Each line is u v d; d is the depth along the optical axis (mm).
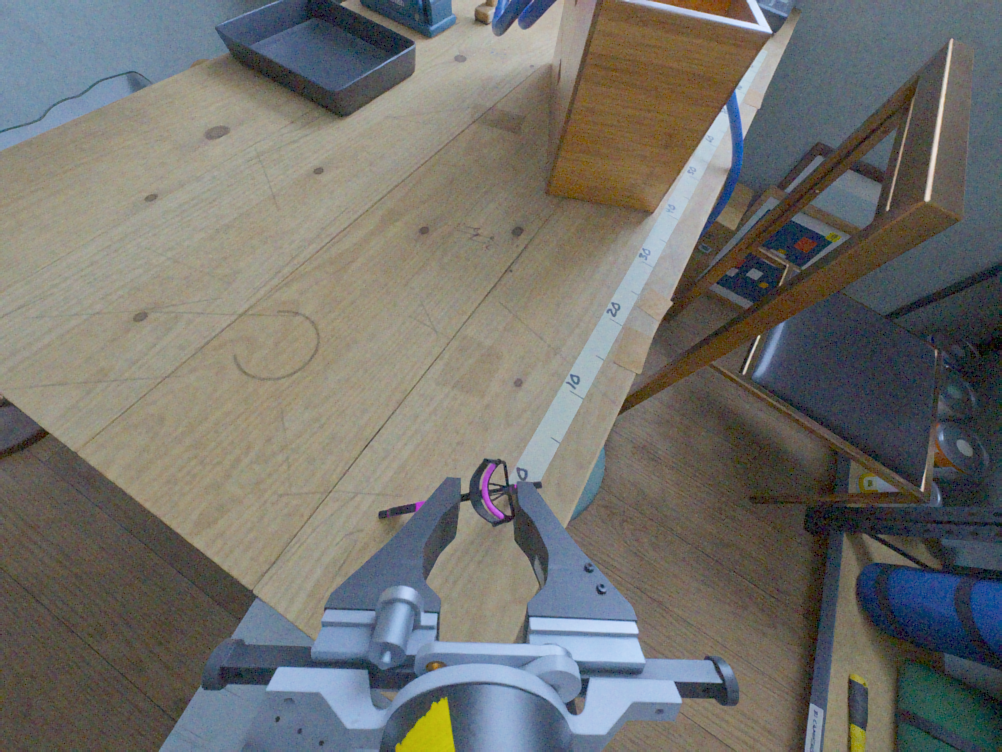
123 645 742
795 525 1037
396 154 416
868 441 677
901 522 833
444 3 524
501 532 257
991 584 669
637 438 1090
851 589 867
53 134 362
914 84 579
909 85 583
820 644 833
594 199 419
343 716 96
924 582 749
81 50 905
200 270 317
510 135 460
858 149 658
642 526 980
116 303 293
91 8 884
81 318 284
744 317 564
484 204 399
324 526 244
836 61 837
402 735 83
